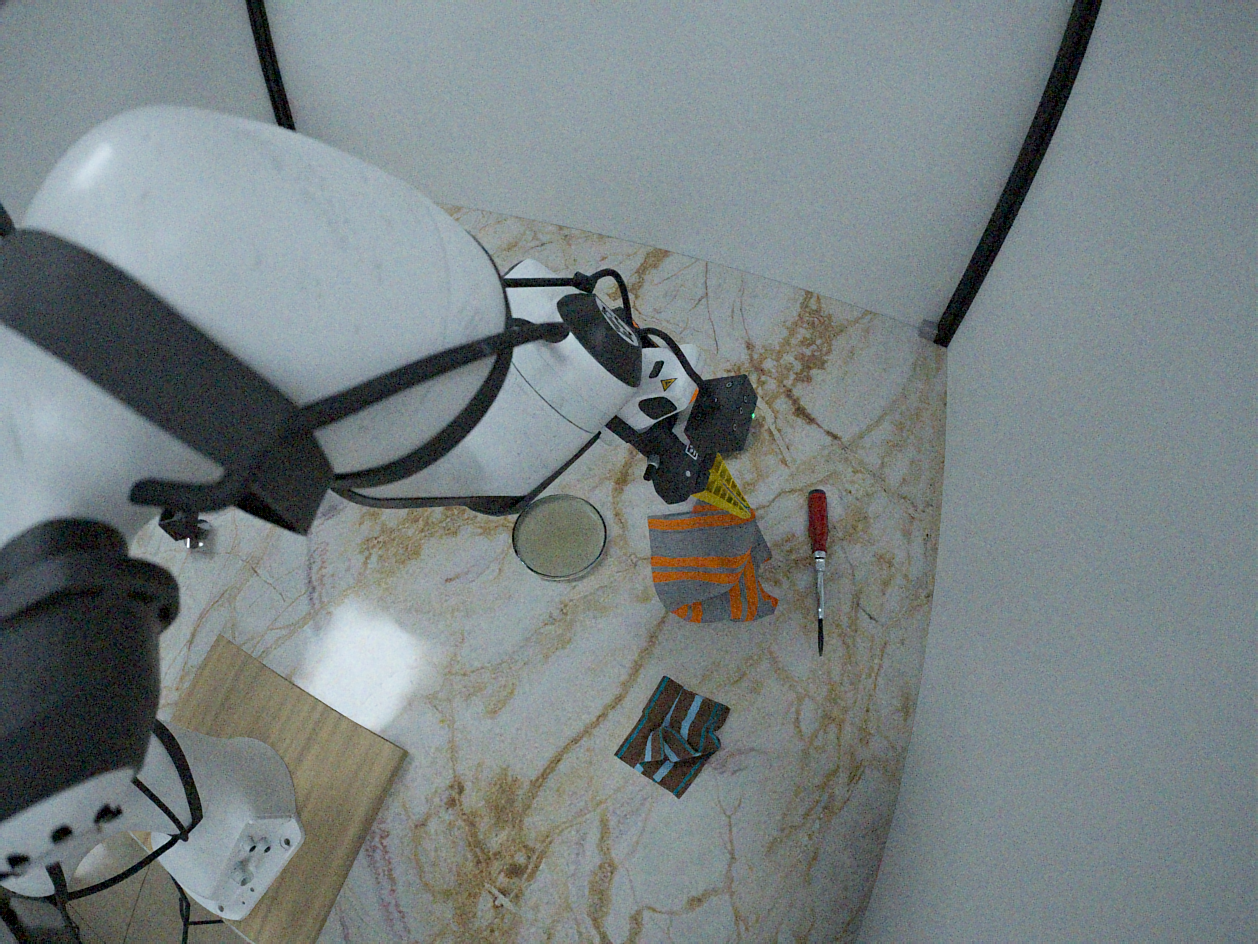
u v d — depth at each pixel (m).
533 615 0.678
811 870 0.520
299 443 0.126
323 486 0.157
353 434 0.155
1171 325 0.322
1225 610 0.211
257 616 0.652
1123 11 0.362
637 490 0.782
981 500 0.646
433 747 0.583
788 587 0.709
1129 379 0.378
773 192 0.914
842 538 0.751
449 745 0.586
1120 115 0.409
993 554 0.567
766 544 0.724
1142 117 0.362
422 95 0.970
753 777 0.579
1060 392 0.506
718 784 0.575
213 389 0.096
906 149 0.759
